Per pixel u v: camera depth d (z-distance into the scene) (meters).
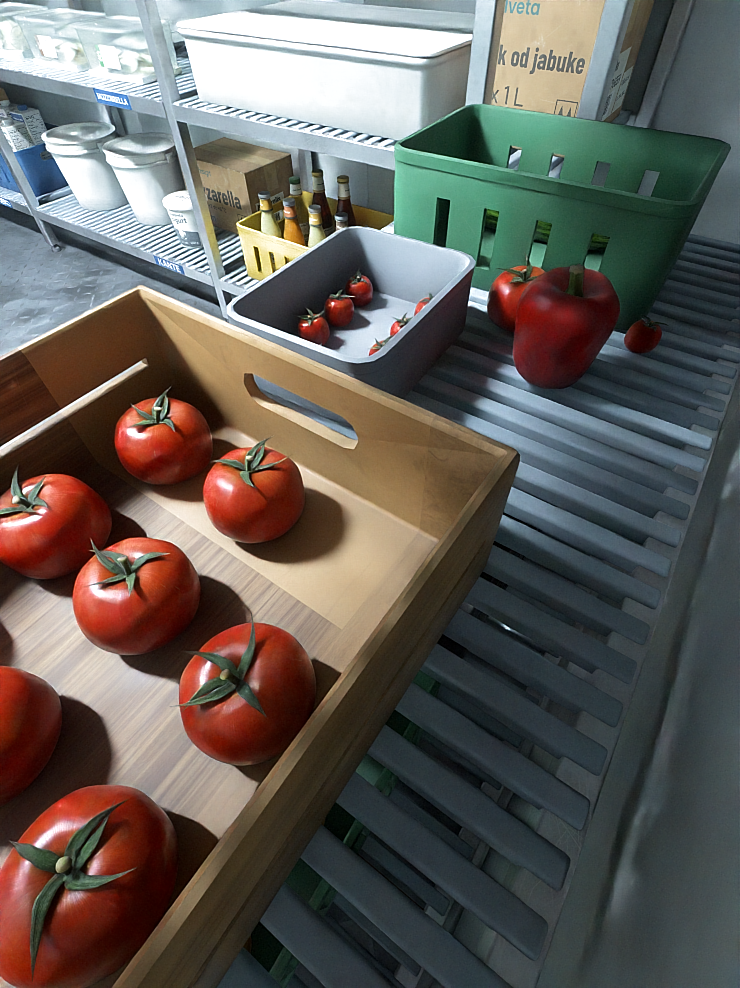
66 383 0.332
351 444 0.323
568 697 0.274
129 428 0.330
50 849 0.186
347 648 0.284
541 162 0.605
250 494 0.294
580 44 0.718
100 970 0.176
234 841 0.144
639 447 0.398
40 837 0.188
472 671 0.283
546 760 0.544
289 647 0.237
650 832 0.225
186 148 1.147
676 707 0.268
